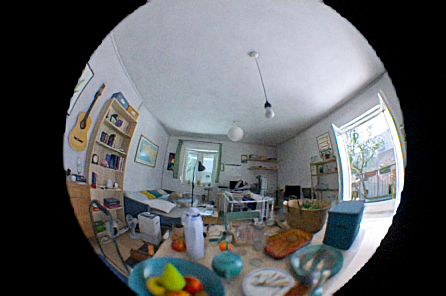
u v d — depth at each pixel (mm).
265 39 654
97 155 431
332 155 1627
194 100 1772
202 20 403
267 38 635
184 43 661
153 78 1055
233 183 3266
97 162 427
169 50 692
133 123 1212
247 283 136
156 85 1221
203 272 165
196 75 1213
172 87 1364
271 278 147
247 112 2155
